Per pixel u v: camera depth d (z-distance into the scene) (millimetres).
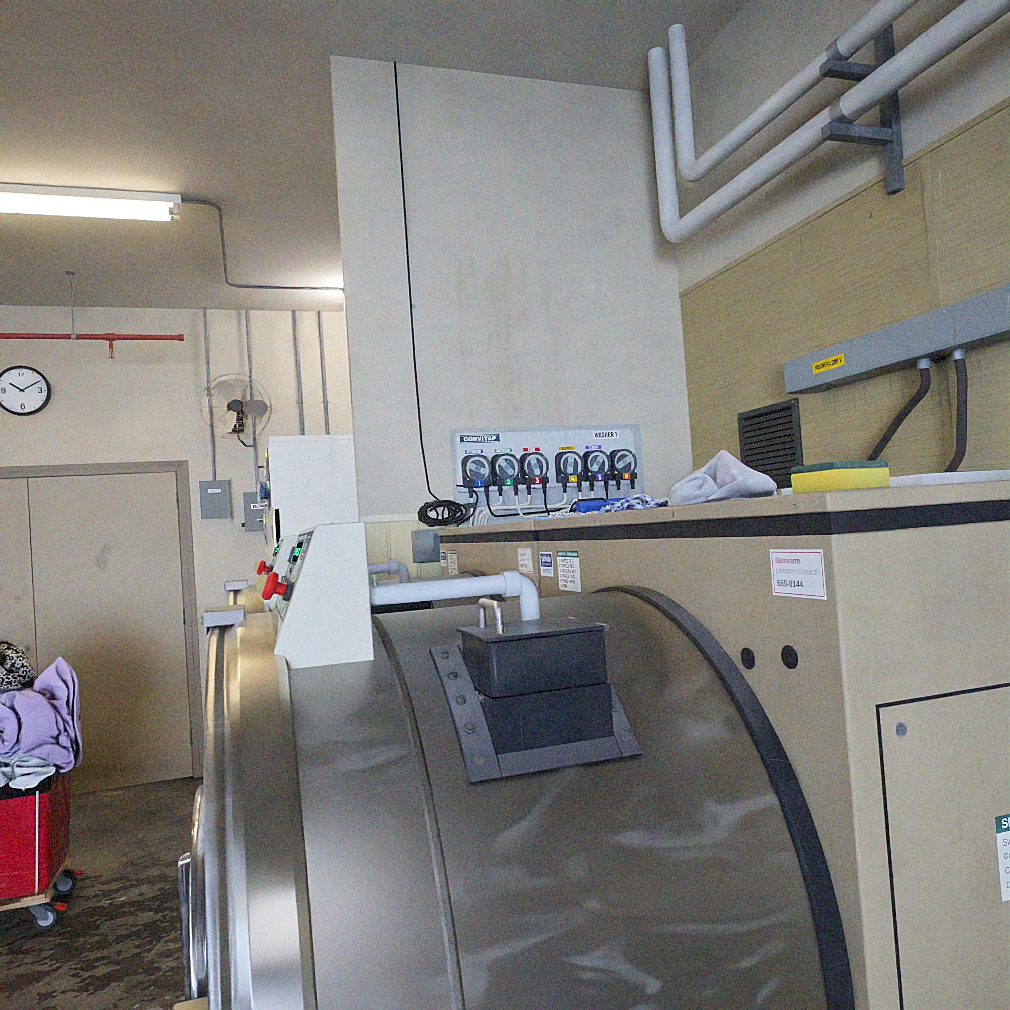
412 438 2839
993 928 842
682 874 797
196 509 5594
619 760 849
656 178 3196
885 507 825
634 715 894
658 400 3152
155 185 3718
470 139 2960
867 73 2080
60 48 2676
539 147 3045
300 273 5062
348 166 2814
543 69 2993
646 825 812
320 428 5885
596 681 861
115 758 5355
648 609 1091
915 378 2100
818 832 851
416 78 2906
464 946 719
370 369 2804
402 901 722
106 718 5350
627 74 3065
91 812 4897
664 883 788
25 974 3021
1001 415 1868
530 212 3020
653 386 3148
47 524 5296
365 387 2795
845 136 2056
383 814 762
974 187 1901
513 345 2974
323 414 5896
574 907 757
